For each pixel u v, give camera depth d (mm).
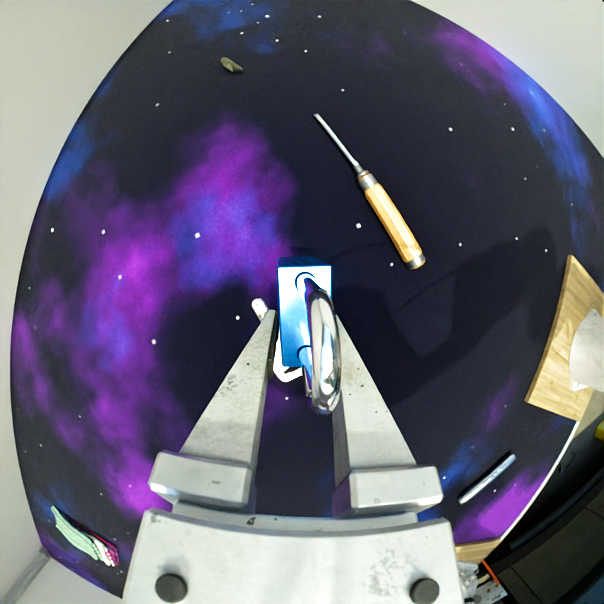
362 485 53
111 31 214
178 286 309
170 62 280
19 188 234
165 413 320
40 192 280
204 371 318
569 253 334
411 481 53
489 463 355
